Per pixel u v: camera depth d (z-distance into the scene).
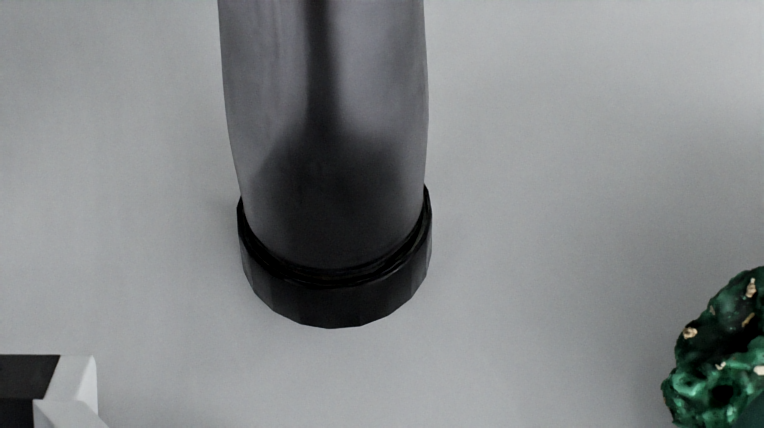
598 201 0.518
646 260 0.503
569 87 0.549
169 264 0.506
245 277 0.502
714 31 0.564
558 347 0.484
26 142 0.539
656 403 0.471
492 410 0.471
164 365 0.483
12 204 0.522
